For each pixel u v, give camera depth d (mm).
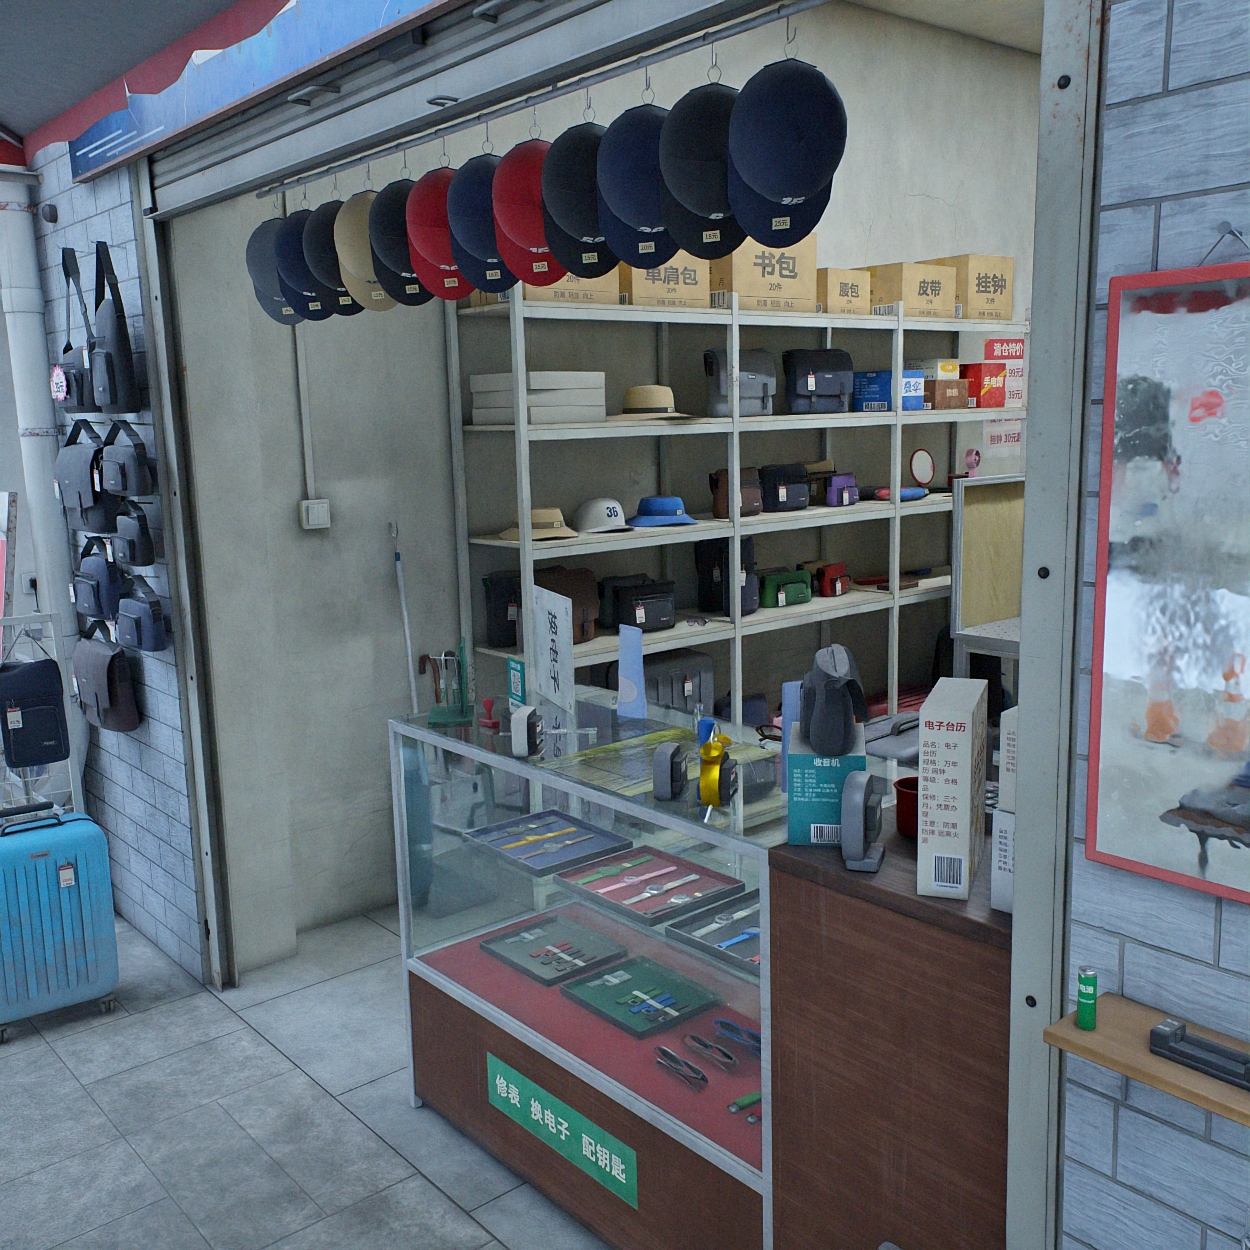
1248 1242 1277
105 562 3639
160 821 3800
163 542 3469
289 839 3984
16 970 3367
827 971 1883
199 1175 2774
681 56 4655
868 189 5417
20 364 3901
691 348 4857
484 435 4283
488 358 4258
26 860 3344
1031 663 1431
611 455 4659
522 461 3894
